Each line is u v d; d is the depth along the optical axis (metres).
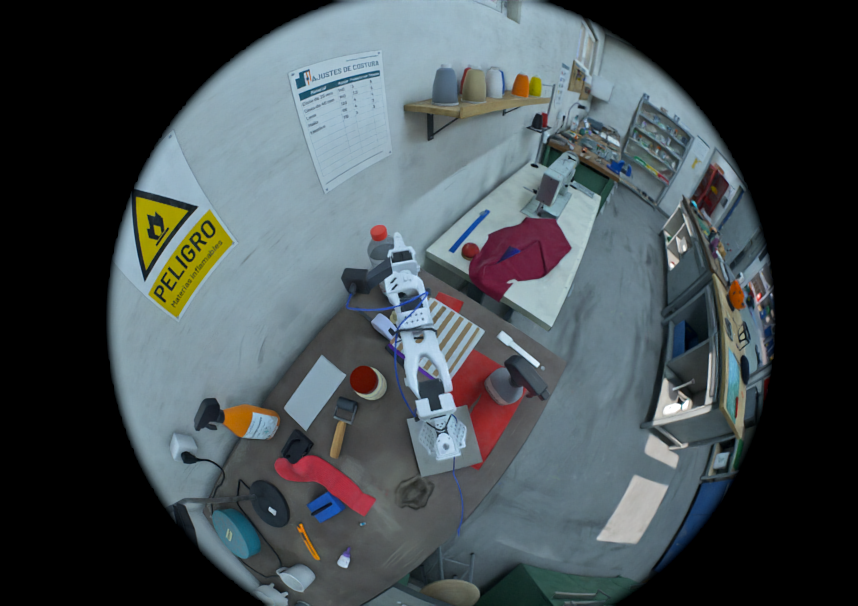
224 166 0.186
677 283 1.485
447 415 0.434
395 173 0.545
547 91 0.845
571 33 0.399
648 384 1.393
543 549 0.902
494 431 0.522
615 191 2.678
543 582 0.536
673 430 0.983
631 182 2.739
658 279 1.894
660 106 1.084
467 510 0.432
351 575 0.311
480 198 1.096
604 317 1.667
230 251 0.290
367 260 0.682
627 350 1.535
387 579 0.318
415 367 0.335
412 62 0.293
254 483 0.400
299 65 0.146
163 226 0.131
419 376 0.584
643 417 1.276
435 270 1.165
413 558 0.362
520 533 0.991
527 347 0.617
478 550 0.947
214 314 0.310
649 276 1.902
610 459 1.168
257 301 0.406
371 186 0.510
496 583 0.783
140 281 0.115
